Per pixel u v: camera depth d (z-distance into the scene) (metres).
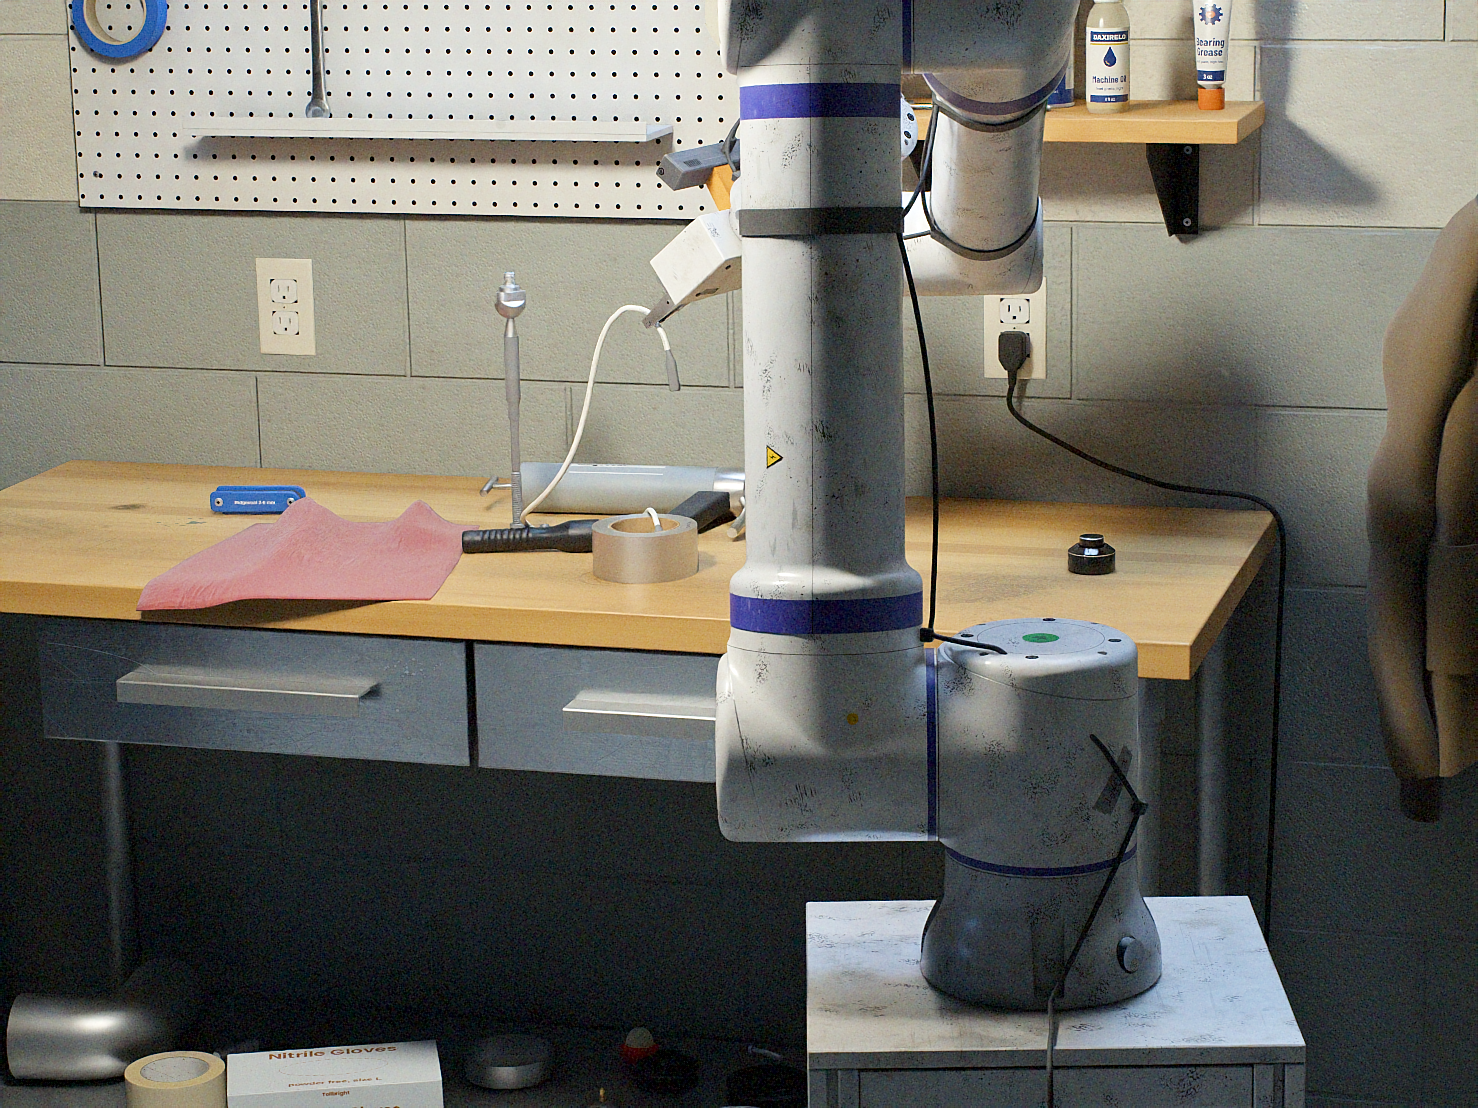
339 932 4.326
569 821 4.199
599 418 4.067
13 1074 4.049
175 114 4.106
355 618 3.551
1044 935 2.759
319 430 4.175
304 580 3.616
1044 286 3.873
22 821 4.421
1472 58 3.686
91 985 4.448
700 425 4.033
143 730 3.667
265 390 4.183
